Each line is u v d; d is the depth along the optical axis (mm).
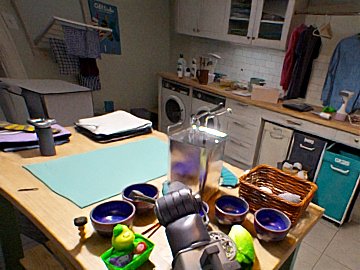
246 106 3003
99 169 1118
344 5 2693
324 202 2485
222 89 3278
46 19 3089
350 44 2672
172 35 4256
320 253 2158
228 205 942
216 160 957
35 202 886
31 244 1880
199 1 3368
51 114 2217
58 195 931
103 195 954
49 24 2731
